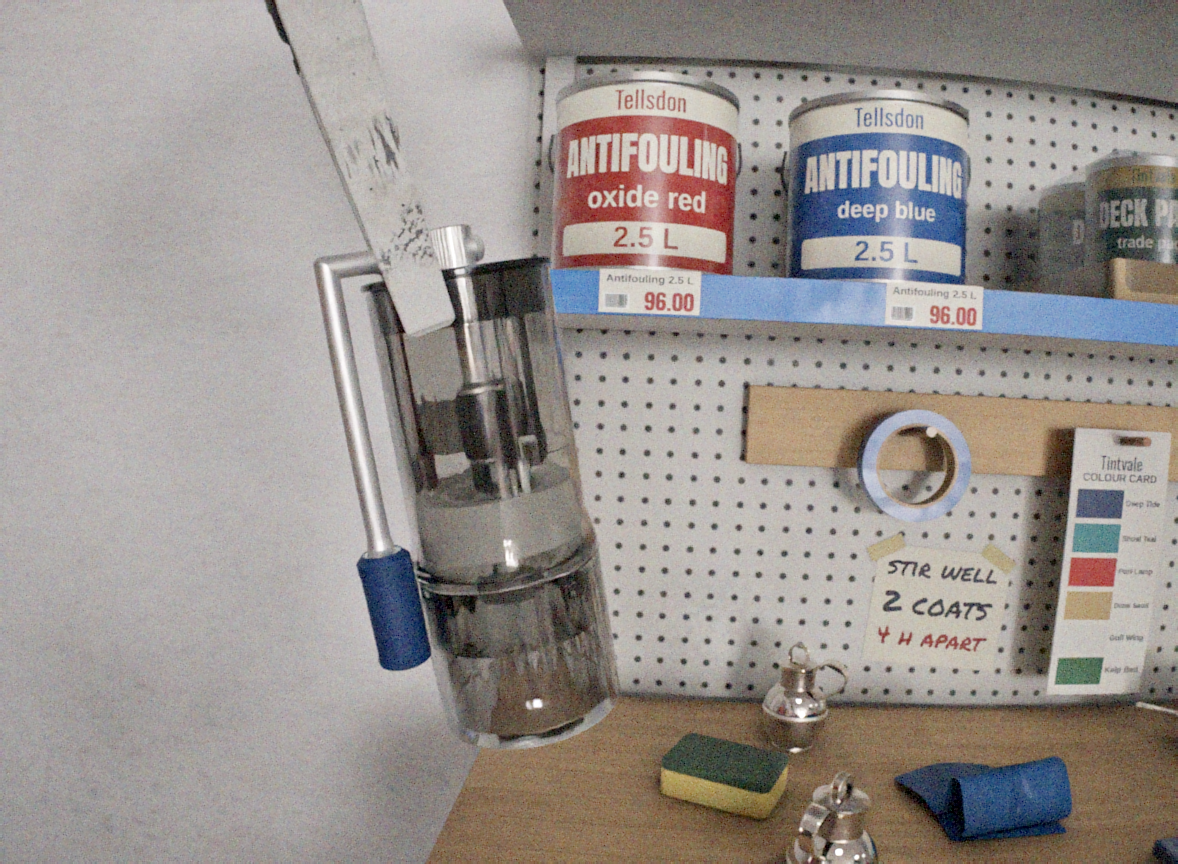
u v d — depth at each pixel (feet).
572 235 2.064
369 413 2.878
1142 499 2.466
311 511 2.923
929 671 2.779
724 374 2.757
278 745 3.008
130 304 2.920
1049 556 2.717
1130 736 2.446
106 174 2.890
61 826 3.136
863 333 2.198
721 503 2.790
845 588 2.780
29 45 2.878
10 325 2.969
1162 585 2.690
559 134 2.125
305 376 2.886
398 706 2.955
